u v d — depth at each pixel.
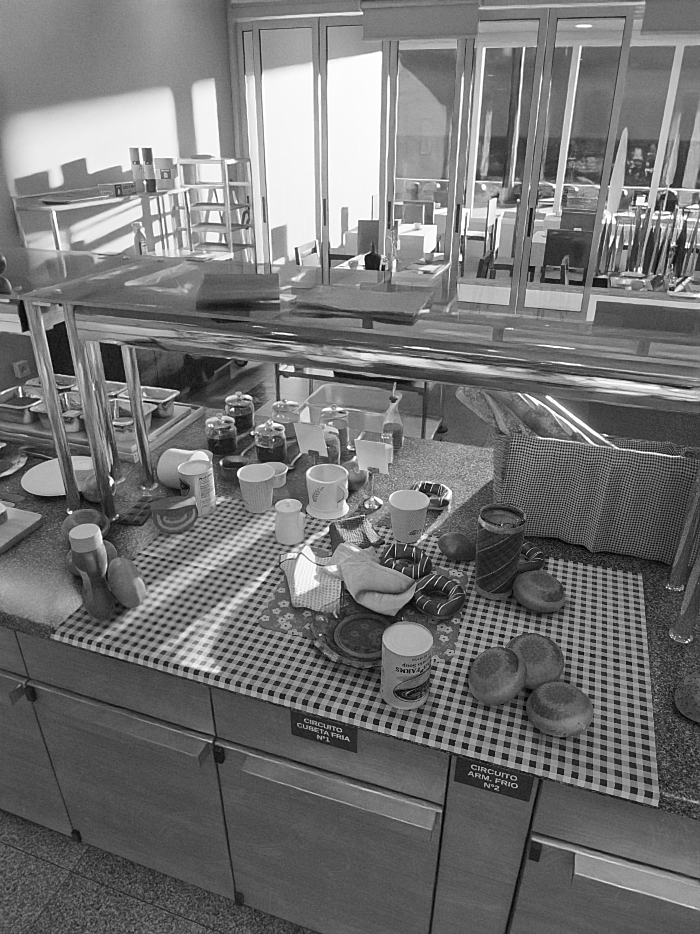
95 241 4.197
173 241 4.906
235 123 5.538
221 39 5.166
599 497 1.372
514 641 1.103
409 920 1.303
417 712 1.036
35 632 1.231
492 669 1.034
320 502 1.531
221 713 1.221
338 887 1.333
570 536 1.441
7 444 1.907
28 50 3.461
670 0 4.235
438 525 1.531
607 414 4.394
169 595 1.293
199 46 4.907
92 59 3.909
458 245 5.399
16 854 1.691
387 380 3.322
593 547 1.414
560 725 0.961
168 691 1.245
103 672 1.288
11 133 3.451
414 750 1.094
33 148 3.606
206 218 5.385
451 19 4.688
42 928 1.530
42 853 1.696
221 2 5.081
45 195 3.699
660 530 1.370
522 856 1.189
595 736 0.995
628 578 1.350
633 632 1.204
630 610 1.259
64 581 1.331
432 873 1.209
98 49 3.941
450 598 1.248
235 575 1.353
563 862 1.080
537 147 4.899
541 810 1.060
